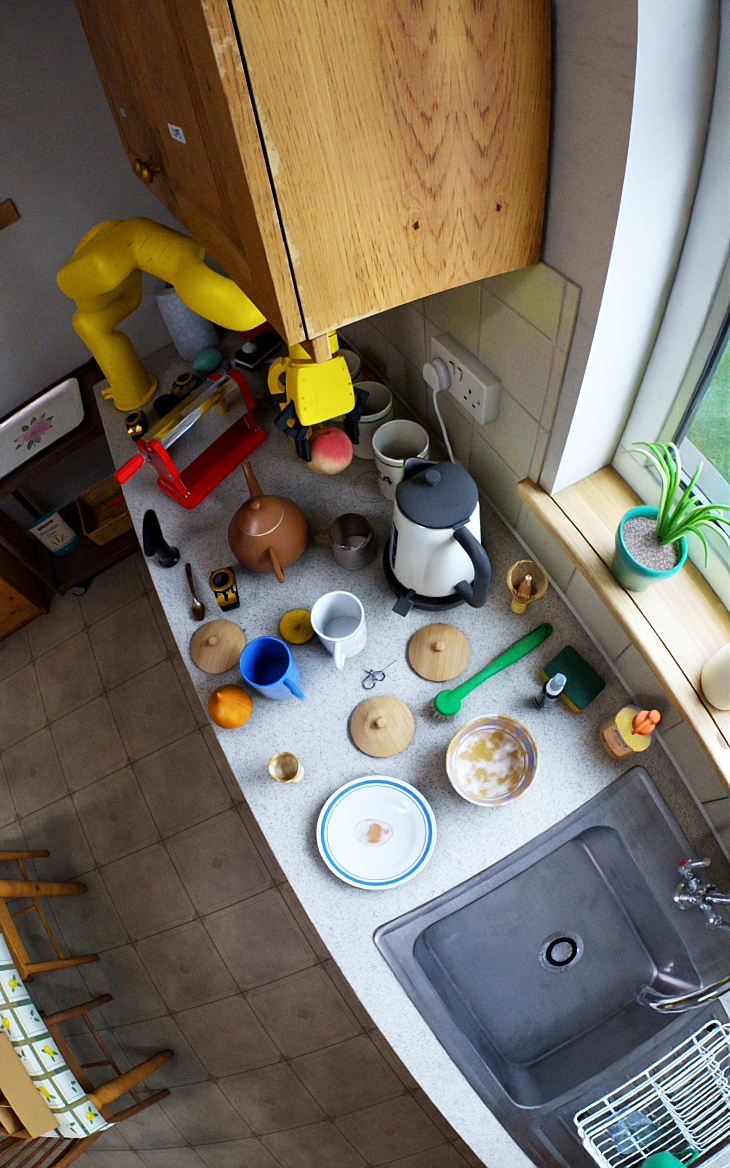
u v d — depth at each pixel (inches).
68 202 46.64
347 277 17.29
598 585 29.30
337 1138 43.50
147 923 60.16
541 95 12.40
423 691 34.61
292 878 30.28
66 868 63.97
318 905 29.39
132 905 61.37
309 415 32.30
